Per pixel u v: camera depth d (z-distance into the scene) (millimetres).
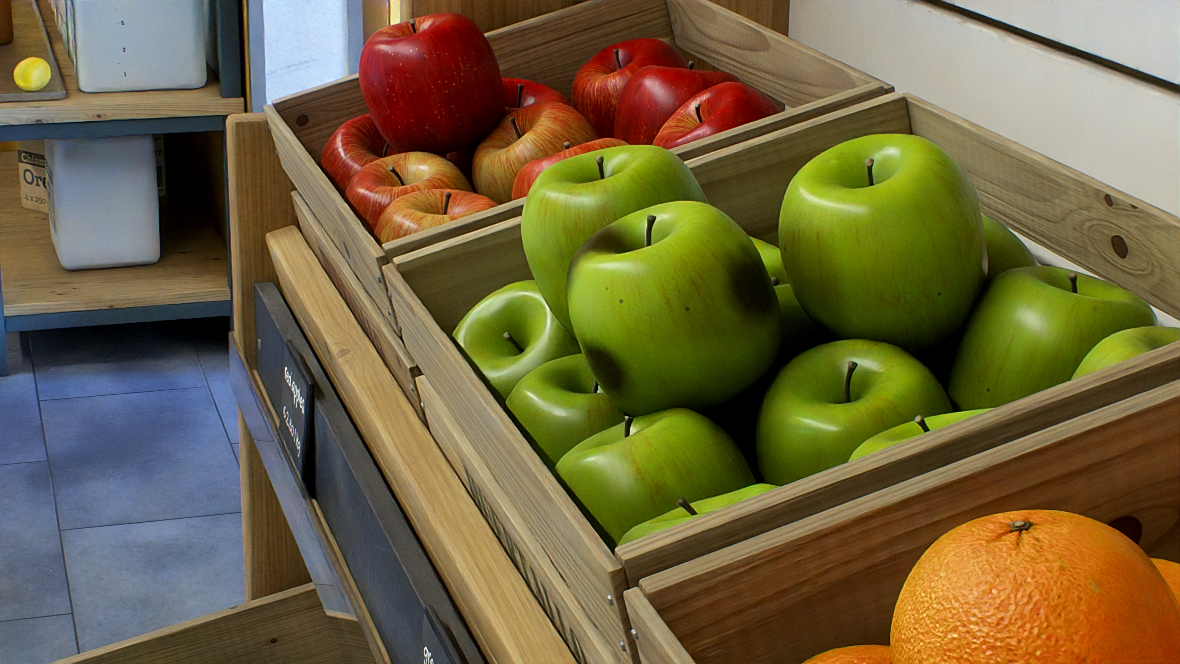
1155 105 909
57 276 4019
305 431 1064
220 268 4086
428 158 1121
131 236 4059
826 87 1035
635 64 1191
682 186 815
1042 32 998
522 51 1235
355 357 1021
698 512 694
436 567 882
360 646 918
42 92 3792
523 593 765
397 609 885
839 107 958
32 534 3201
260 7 3742
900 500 602
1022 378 747
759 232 939
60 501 3325
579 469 725
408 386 958
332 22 3789
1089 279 786
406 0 1228
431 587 850
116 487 3383
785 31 1301
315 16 3777
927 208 745
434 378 853
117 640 2866
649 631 574
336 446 1004
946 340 814
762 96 1070
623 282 737
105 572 3075
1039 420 635
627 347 740
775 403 748
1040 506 616
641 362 741
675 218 764
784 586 599
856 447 726
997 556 519
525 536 759
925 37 1118
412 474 882
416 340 869
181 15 3862
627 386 752
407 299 857
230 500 3339
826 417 730
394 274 888
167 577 3061
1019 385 748
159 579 3054
